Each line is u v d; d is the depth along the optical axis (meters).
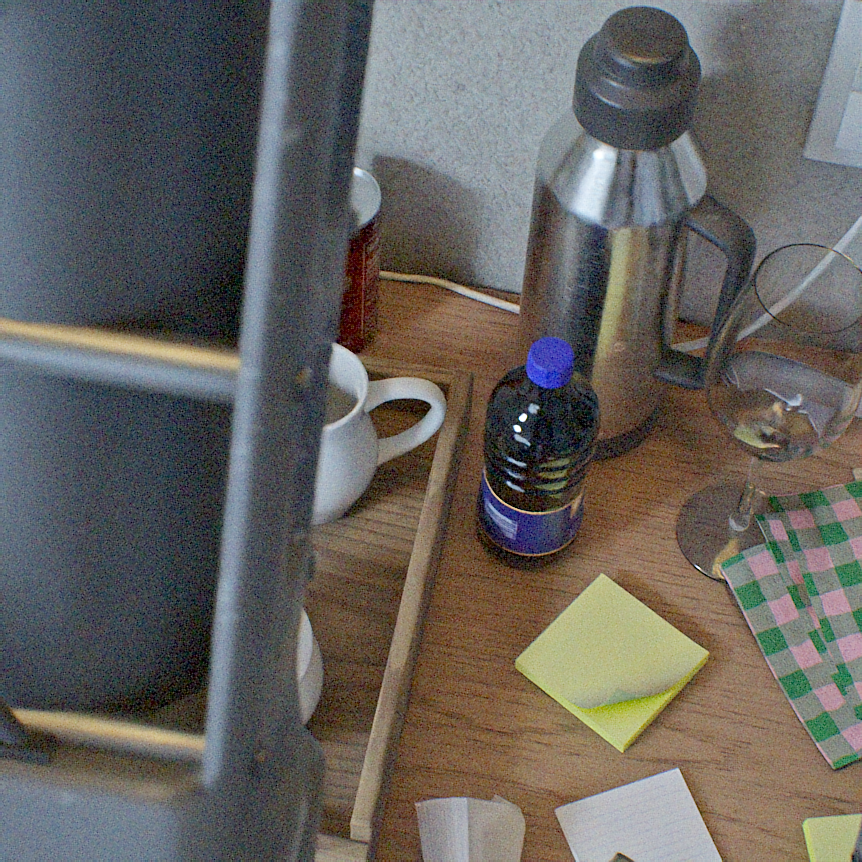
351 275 1.134
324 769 0.371
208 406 0.286
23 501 0.280
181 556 0.296
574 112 0.977
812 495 1.150
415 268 1.241
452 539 1.127
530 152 1.137
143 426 0.278
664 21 0.948
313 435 0.327
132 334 0.266
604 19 1.045
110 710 0.304
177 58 0.251
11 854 0.301
